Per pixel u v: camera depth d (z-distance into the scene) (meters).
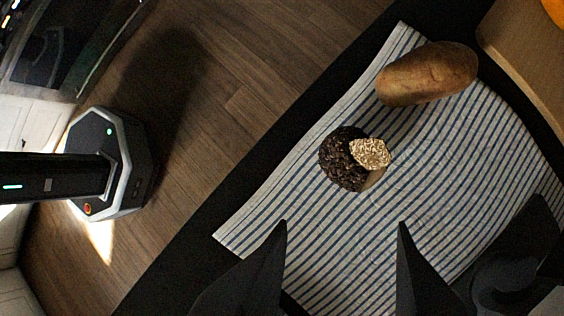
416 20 0.298
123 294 1.517
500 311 0.156
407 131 0.303
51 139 1.476
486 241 0.281
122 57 1.505
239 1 1.334
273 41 1.295
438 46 0.250
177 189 1.409
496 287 0.179
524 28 0.243
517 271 0.187
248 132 1.323
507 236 0.265
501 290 0.170
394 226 0.307
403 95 0.265
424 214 0.299
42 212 1.718
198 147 1.380
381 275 0.310
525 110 0.268
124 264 1.505
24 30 0.811
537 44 0.239
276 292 0.170
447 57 0.240
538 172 0.263
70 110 1.471
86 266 1.594
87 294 1.607
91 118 1.234
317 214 0.326
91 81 1.437
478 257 0.281
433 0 0.291
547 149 0.260
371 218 0.313
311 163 0.327
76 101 1.441
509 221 0.274
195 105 1.384
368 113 0.312
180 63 1.406
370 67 0.311
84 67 1.312
